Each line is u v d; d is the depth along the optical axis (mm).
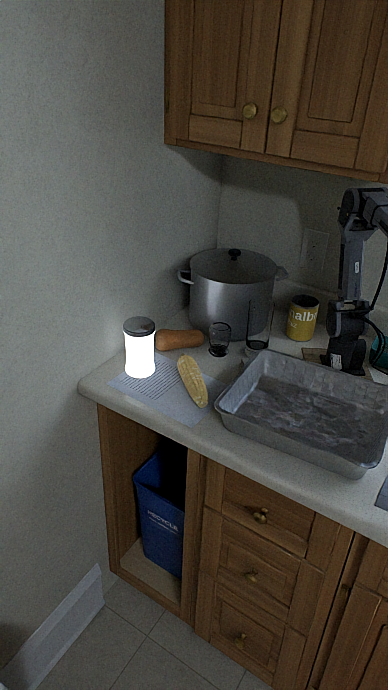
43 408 1138
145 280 1314
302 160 1011
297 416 1128
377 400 1144
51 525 1317
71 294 1092
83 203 1035
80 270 1092
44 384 1114
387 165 948
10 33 790
